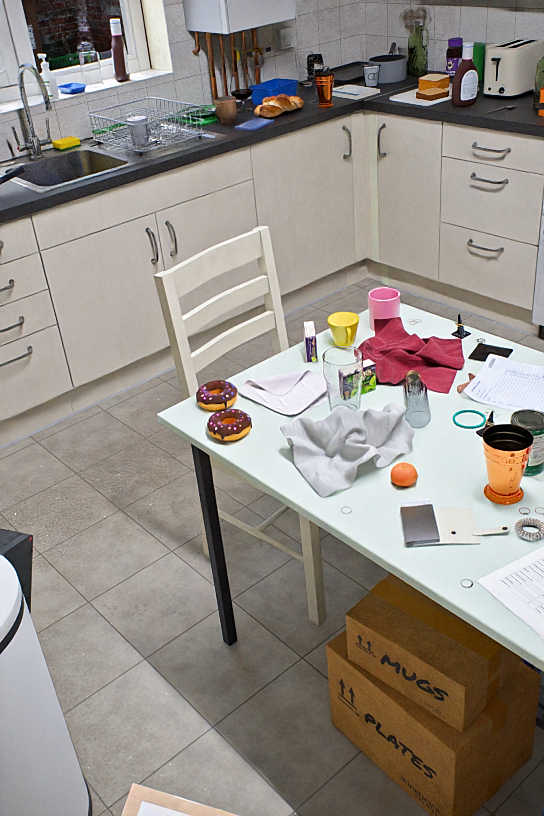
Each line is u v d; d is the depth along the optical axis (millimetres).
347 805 1883
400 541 1496
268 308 2457
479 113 3351
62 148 3403
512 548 1457
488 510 1547
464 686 1620
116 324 3315
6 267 2926
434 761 1736
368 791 1907
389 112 3638
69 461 3133
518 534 1477
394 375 1977
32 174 3317
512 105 3409
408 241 3889
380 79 3971
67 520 2834
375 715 1863
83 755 2052
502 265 3535
